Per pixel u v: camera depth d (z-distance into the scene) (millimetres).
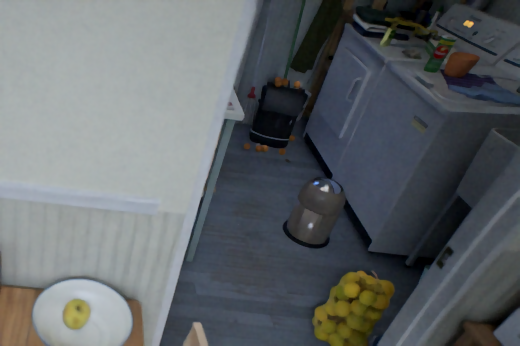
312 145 3978
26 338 1381
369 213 3067
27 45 1125
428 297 1581
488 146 2508
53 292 1434
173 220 1389
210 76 1146
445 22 3501
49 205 1379
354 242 3155
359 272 2307
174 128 1225
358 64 3362
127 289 1553
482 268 1434
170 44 1108
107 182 1326
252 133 4033
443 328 1581
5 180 1338
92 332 1413
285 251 3015
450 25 3480
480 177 2536
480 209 1446
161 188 1329
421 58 3096
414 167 2707
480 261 1427
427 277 1611
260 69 4389
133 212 1372
